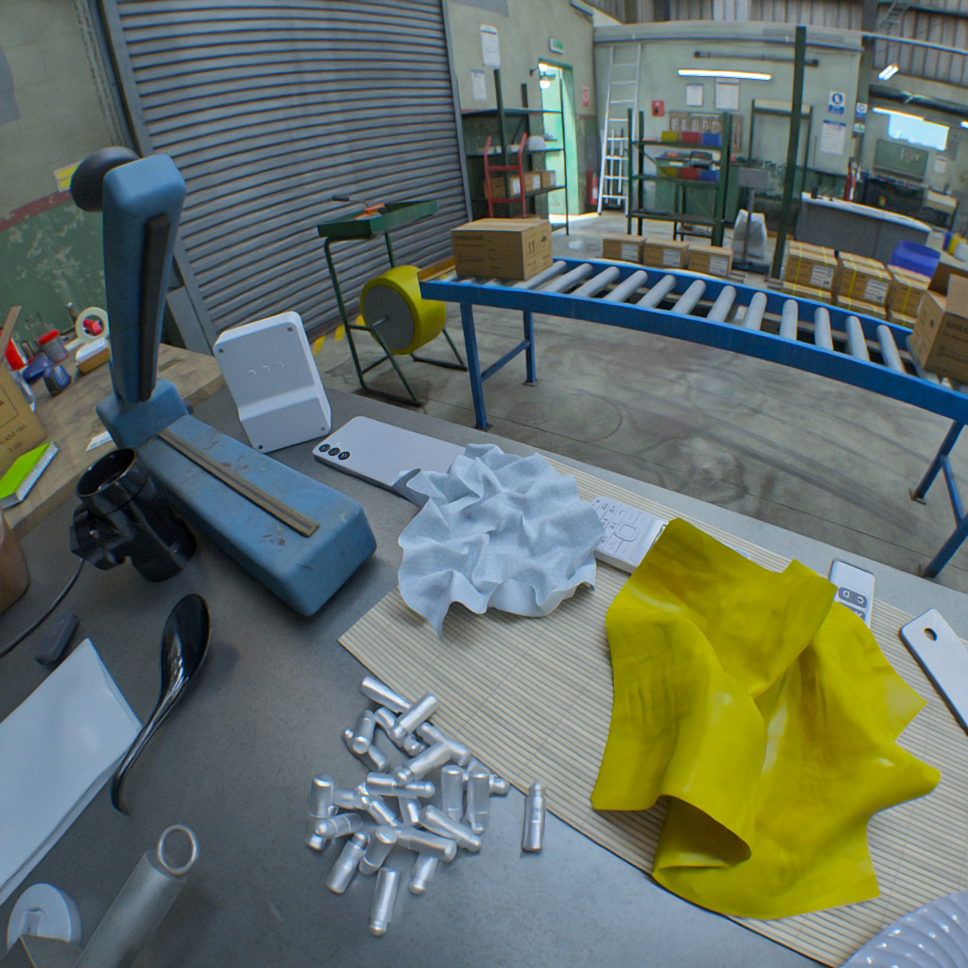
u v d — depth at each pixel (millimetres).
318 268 2791
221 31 1531
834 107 3555
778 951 133
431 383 2272
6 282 1293
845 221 2716
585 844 195
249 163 2087
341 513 314
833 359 972
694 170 2955
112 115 1371
